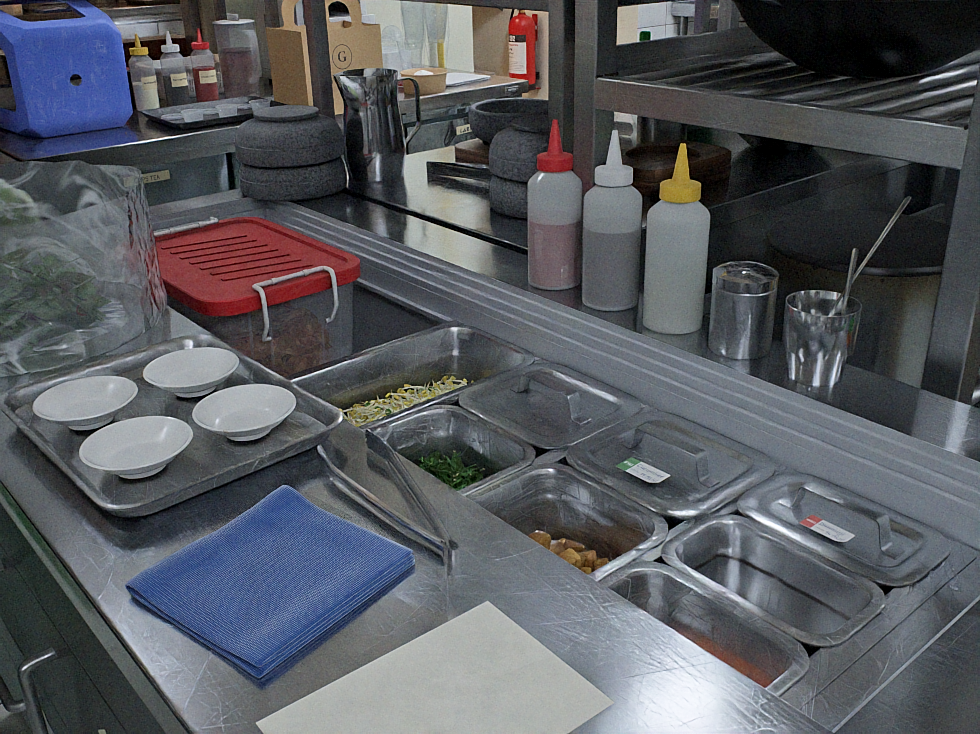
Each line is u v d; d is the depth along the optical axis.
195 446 0.892
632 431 1.046
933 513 0.866
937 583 0.801
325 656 0.634
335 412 0.896
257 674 0.617
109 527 0.776
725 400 1.024
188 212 1.641
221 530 0.749
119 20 5.142
